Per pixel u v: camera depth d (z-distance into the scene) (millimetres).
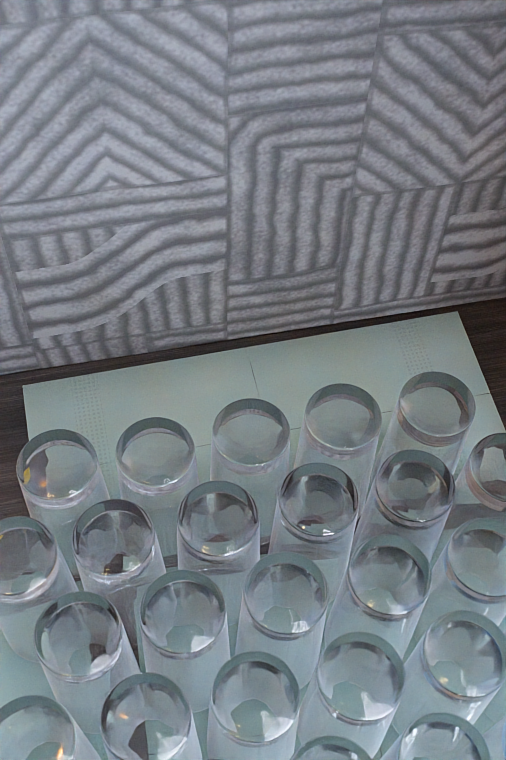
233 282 831
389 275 868
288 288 854
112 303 822
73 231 739
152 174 706
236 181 729
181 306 845
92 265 776
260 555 792
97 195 712
